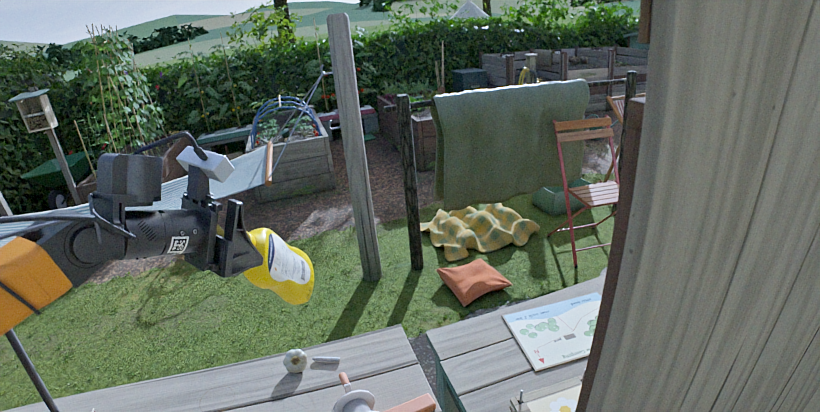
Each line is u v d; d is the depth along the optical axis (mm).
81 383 1870
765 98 253
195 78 5327
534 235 2937
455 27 6087
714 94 235
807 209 335
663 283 295
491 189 2613
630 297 291
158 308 2472
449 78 6330
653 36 222
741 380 452
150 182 418
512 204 3433
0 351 2120
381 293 2483
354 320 2272
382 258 2848
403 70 6102
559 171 2728
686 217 272
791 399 571
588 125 2526
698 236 287
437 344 994
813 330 473
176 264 2983
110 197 384
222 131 5363
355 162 2274
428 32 6003
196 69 5224
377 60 5995
